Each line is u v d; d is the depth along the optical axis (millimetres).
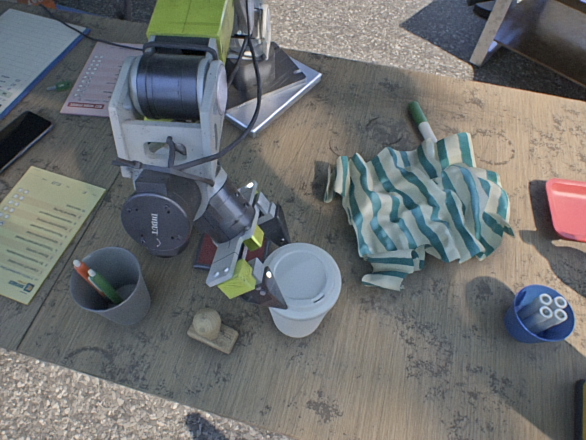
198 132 336
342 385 534
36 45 877
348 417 515
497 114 780
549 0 1991
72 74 838
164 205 323
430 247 593
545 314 514
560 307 509
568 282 606
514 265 620
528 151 734
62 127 763
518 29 1872
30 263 619
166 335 567
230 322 576
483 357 551
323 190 690
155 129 337
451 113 781
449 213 626
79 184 693
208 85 333
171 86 338
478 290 600
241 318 579
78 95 802
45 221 656
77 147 739
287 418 514
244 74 739
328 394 528
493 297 595
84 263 482
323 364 547
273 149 736
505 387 532
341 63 853
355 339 564
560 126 765
